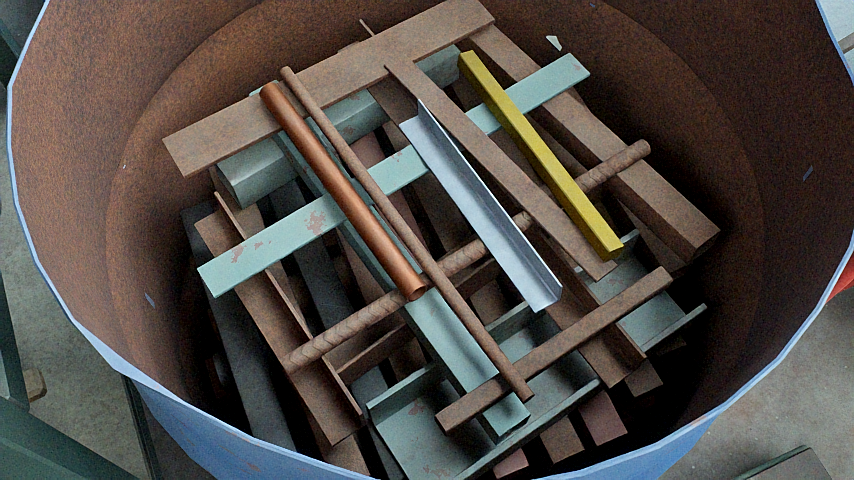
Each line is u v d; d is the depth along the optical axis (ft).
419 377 1.759
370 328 1.918
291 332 1.787
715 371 1.794
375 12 2.306
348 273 2.096
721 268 2.011
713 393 1.673
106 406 2.333
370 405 1.723
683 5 1.886
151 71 1.887
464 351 1.685
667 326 1.917
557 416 1.750
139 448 2.278
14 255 2.557
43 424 1.574
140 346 1.762
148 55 1.851
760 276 1.768
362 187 1.856
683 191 2.222
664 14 1.957
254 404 1.845
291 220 1.816
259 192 2.060
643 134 2.309
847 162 1.382
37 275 2.525
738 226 1.912
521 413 1.625
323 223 1.812
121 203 1.906
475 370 1.666
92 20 1.617
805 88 1.546
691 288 2.246
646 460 1.188
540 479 1.069
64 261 1.400
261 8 2.121
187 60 2.033
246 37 2.137
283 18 2.177
